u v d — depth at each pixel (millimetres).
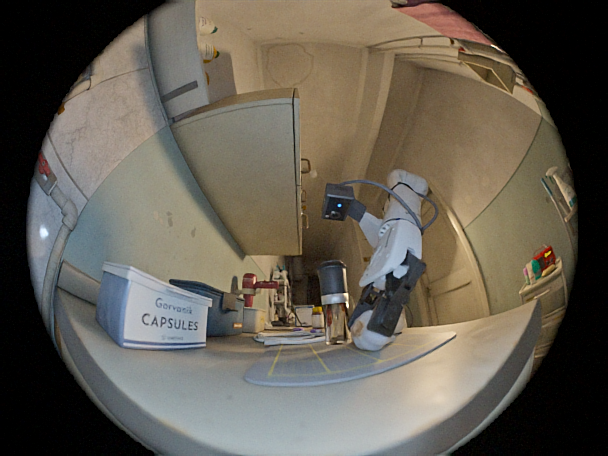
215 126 309
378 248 226
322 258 4960
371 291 211
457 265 1014
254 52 665
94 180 90
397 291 134
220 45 271
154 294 99
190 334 130
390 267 154
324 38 584
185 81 176
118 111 84
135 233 217
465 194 840
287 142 380
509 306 304
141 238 235
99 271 108
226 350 158
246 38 430
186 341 119
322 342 247
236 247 855
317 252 4563
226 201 564
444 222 1216
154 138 229
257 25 288
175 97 203
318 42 657
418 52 358
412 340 131
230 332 298
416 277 126
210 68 318
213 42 219
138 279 83
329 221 3242
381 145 1733
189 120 272
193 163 396
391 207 249
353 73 953
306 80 1061
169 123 263
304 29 410
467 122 569
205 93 225
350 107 1323
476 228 749
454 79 414
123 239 181
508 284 371
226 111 279
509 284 362
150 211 265
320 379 78
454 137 788
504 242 462
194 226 466
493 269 545
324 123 1522
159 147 257
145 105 147
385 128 1506
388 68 734
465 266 901
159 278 281
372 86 997
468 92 374
